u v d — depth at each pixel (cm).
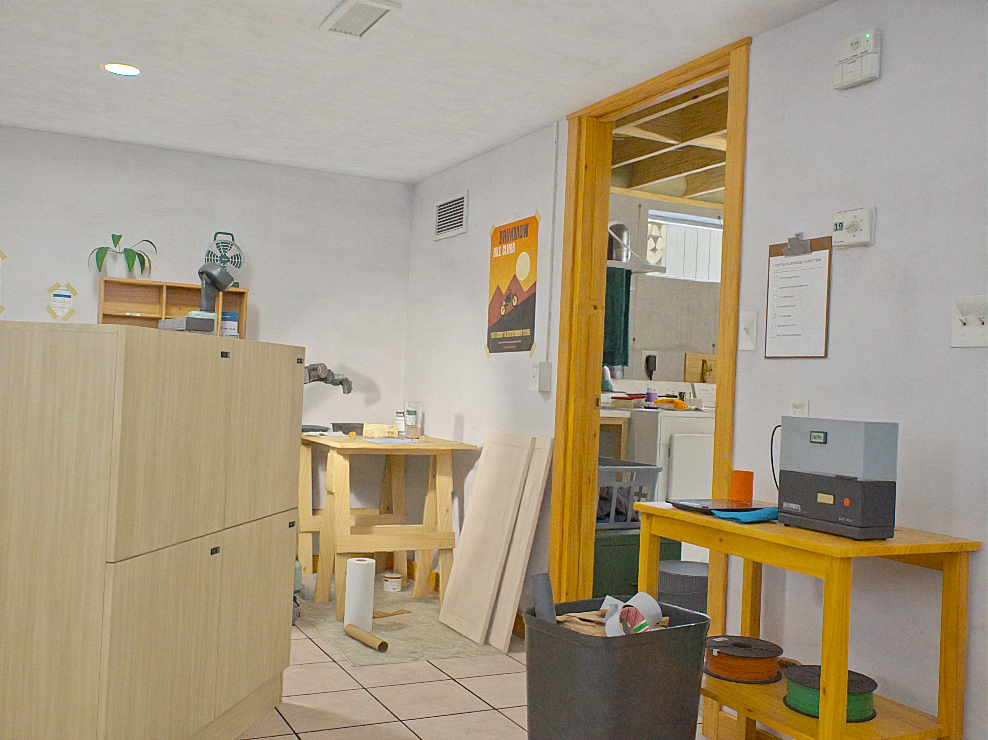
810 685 212.5
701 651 218.3
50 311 441.6
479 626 376.6
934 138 226.7
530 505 374.1
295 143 440.8
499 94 352.0
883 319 237.3
